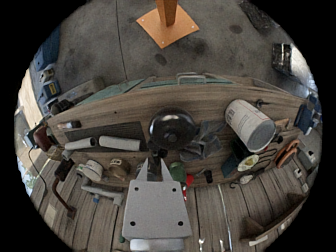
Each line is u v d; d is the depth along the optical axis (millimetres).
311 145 525
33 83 733
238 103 264
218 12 518
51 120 330
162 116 227
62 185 614
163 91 283
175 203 118
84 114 320
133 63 919
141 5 503
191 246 316
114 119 335
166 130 244
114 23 608
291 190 341
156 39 766
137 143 352
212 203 520
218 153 429
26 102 904
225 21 577
